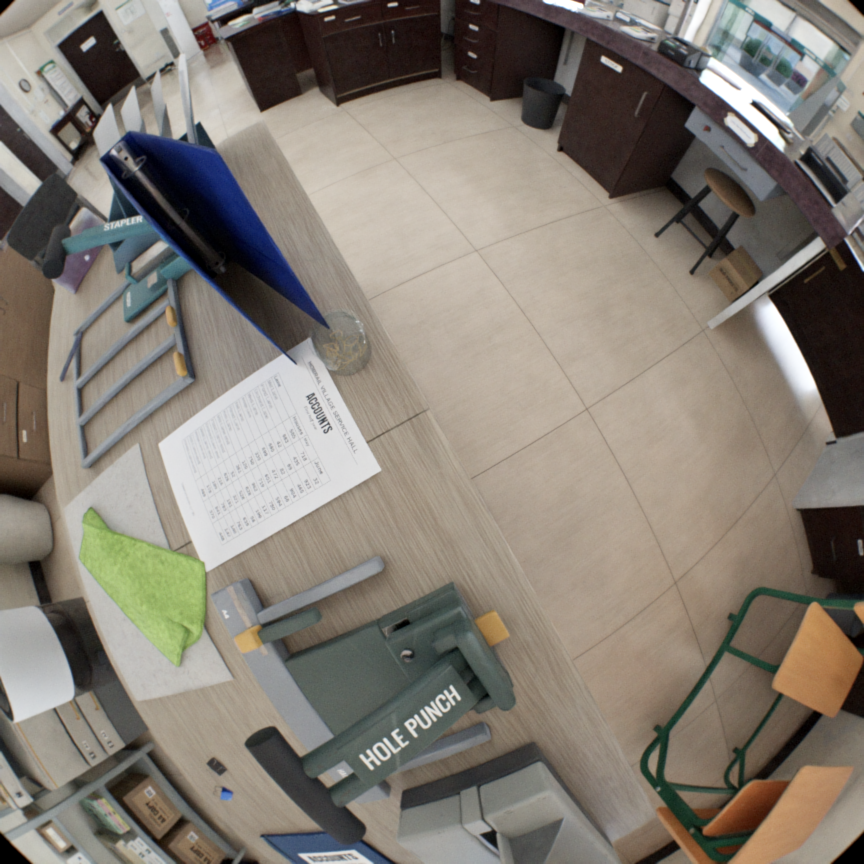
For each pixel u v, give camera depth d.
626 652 0.996
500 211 1.382
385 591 0.378
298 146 1.554
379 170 1.465
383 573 0.383
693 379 1.201
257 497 0.401
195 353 0.449
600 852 0.177
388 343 0.440
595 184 1.429
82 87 1.654
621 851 0.672
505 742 0.328
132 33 1.445
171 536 0.394
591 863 0.171
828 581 0.944
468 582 0.378
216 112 1.790
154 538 0.391
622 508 1.112
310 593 0.351
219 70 2.119
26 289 1.091
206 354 0.448
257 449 0.414
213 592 0.378
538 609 0.368
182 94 0.293
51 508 1.152
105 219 1.280
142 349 0.457
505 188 1.416
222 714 0.337
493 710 0.341
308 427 0.418
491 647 0.354
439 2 1.062
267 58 1.298
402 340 1.258
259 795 0.299
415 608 0.338
